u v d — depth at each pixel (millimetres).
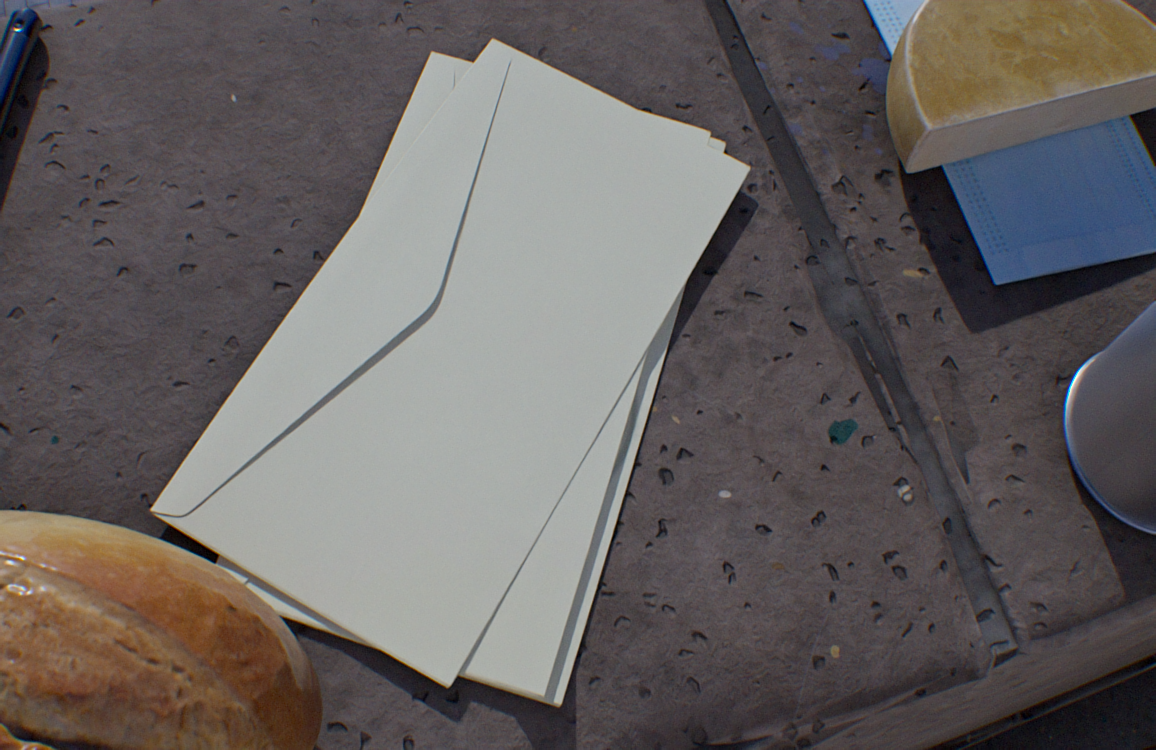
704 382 458
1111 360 437
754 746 416
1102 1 515
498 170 477
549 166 480
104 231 456
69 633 320
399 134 482
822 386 463
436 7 511
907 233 495
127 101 478
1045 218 499
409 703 402
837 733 440
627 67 509
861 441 456
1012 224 497
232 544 411
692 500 440
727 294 473
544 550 422
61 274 447
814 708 417
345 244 458
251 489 419
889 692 422
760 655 421
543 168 479
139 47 489
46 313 440
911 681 424
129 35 491
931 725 625
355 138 482
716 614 425
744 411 455
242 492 418
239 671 342
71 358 435
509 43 508
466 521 422
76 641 320
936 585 438
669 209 478
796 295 478
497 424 437
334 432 430
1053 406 470
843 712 419
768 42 526
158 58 488
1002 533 451
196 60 489
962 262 490
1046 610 438
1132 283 497
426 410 436
